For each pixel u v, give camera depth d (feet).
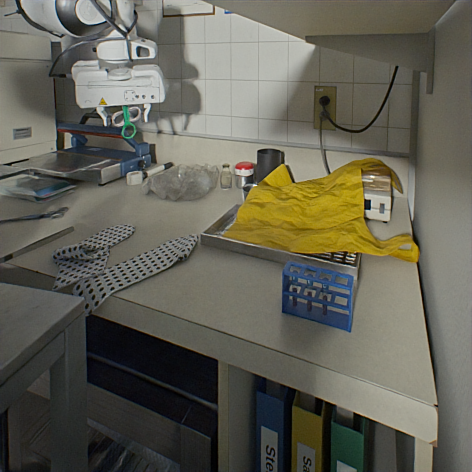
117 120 4.207
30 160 3.322
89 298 1.641
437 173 1.694
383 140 3.051
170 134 3.872
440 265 1.505
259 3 1.221
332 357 1.295
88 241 2.114
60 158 3.406
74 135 3.825
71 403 1.377
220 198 2.906
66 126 3.657
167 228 2.333
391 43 2.080
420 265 2.292
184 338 1.493
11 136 3.721
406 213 2.645
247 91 3.510
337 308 1.564
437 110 1.779
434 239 1.709
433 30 1.971
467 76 1.122
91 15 2.011
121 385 1.900
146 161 3.643
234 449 1.612
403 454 1.760
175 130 3.890
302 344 1.354
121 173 3.333
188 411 1.757
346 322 1.462
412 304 1.600
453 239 1.247
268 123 3.453
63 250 1.883
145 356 2.077
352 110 3.131
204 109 3.722
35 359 1.218
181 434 1.696
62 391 1.360
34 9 2.000
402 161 2.955
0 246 2.088
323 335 1.402
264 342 1.361
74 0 1.913
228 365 1.517
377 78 3.026
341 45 2.193
